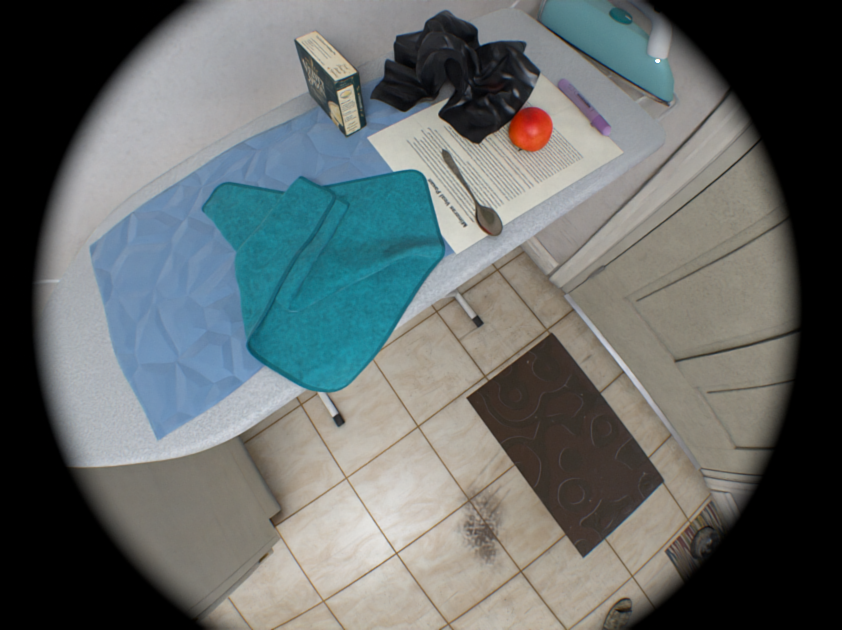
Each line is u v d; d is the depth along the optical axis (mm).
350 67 369
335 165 433
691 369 933
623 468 1127
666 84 470
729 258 657
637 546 1055
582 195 427
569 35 515
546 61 494
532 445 1153
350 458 1145
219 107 446
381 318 375
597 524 1076
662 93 484
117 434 338
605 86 482
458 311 1291
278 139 445
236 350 365
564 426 1170
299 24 413
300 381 356
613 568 1037
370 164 433
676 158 623
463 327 1274
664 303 905
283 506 1097
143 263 395
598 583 1023
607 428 1167
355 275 374
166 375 357
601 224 942
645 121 464
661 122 618
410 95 464
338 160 435
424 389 1211
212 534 725
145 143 415
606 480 1117
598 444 1152
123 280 388
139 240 403
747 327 697
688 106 548
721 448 967
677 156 619
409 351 1248
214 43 367
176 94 390
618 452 1143
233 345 367
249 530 863
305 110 461
